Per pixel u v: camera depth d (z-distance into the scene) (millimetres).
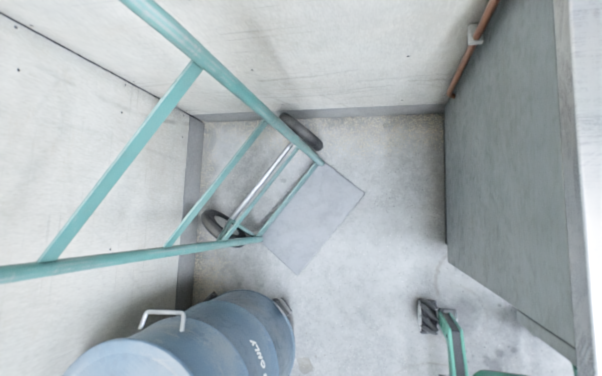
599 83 353
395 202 1252
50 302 801
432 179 1232
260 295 1209
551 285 406
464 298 1156
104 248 952
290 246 1319
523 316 496
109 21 713
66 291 840
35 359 768
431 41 748
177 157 1285
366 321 1222
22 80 738
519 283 503
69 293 848
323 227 1298
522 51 494
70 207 849
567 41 372
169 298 1239
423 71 898
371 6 633
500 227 586
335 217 1292
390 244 1237
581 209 344
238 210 1281
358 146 1312
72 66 854
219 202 1422
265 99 1158
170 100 475
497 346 1115
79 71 873
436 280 1185
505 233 562
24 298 744
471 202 787
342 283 1260
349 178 1305
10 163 715
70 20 715
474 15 649
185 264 1344
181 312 793
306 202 1327
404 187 1252
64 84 833
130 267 1049
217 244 973
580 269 346
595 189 342
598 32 359
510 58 541
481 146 705
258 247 1356
